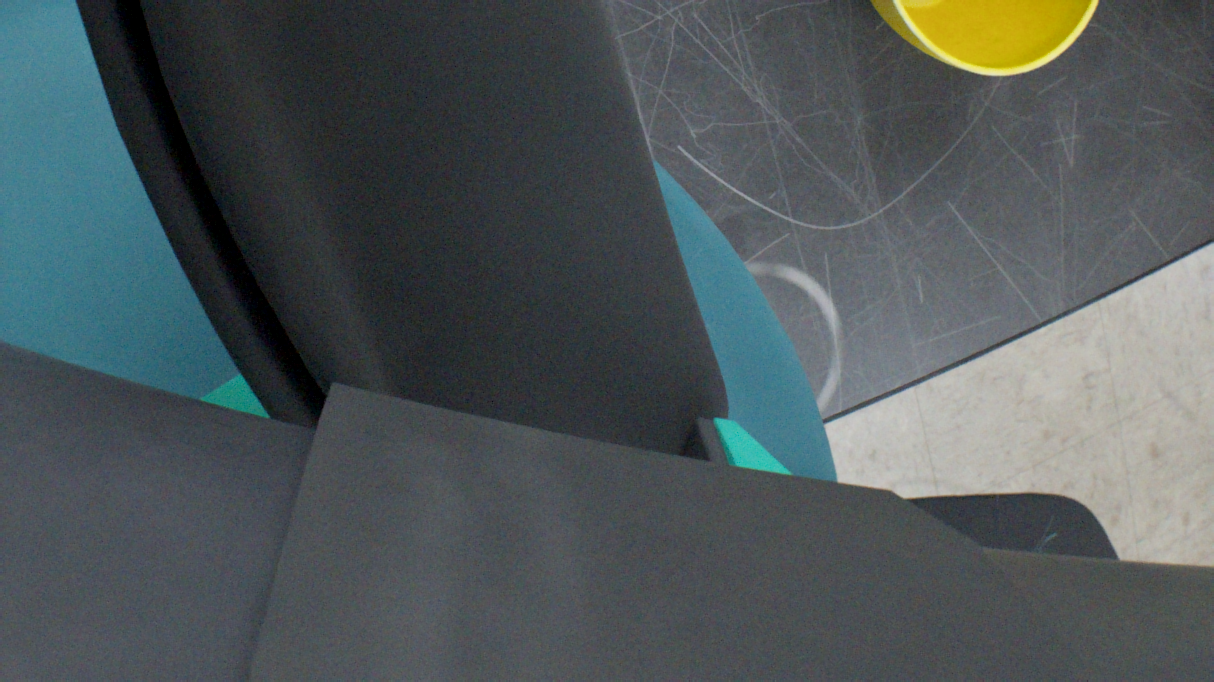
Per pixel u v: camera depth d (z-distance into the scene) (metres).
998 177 0.484
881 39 0.475
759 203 0.463
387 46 0.096
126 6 0.066
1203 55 0.509
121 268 0.136
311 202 0.086
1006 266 0.484
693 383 0.121
